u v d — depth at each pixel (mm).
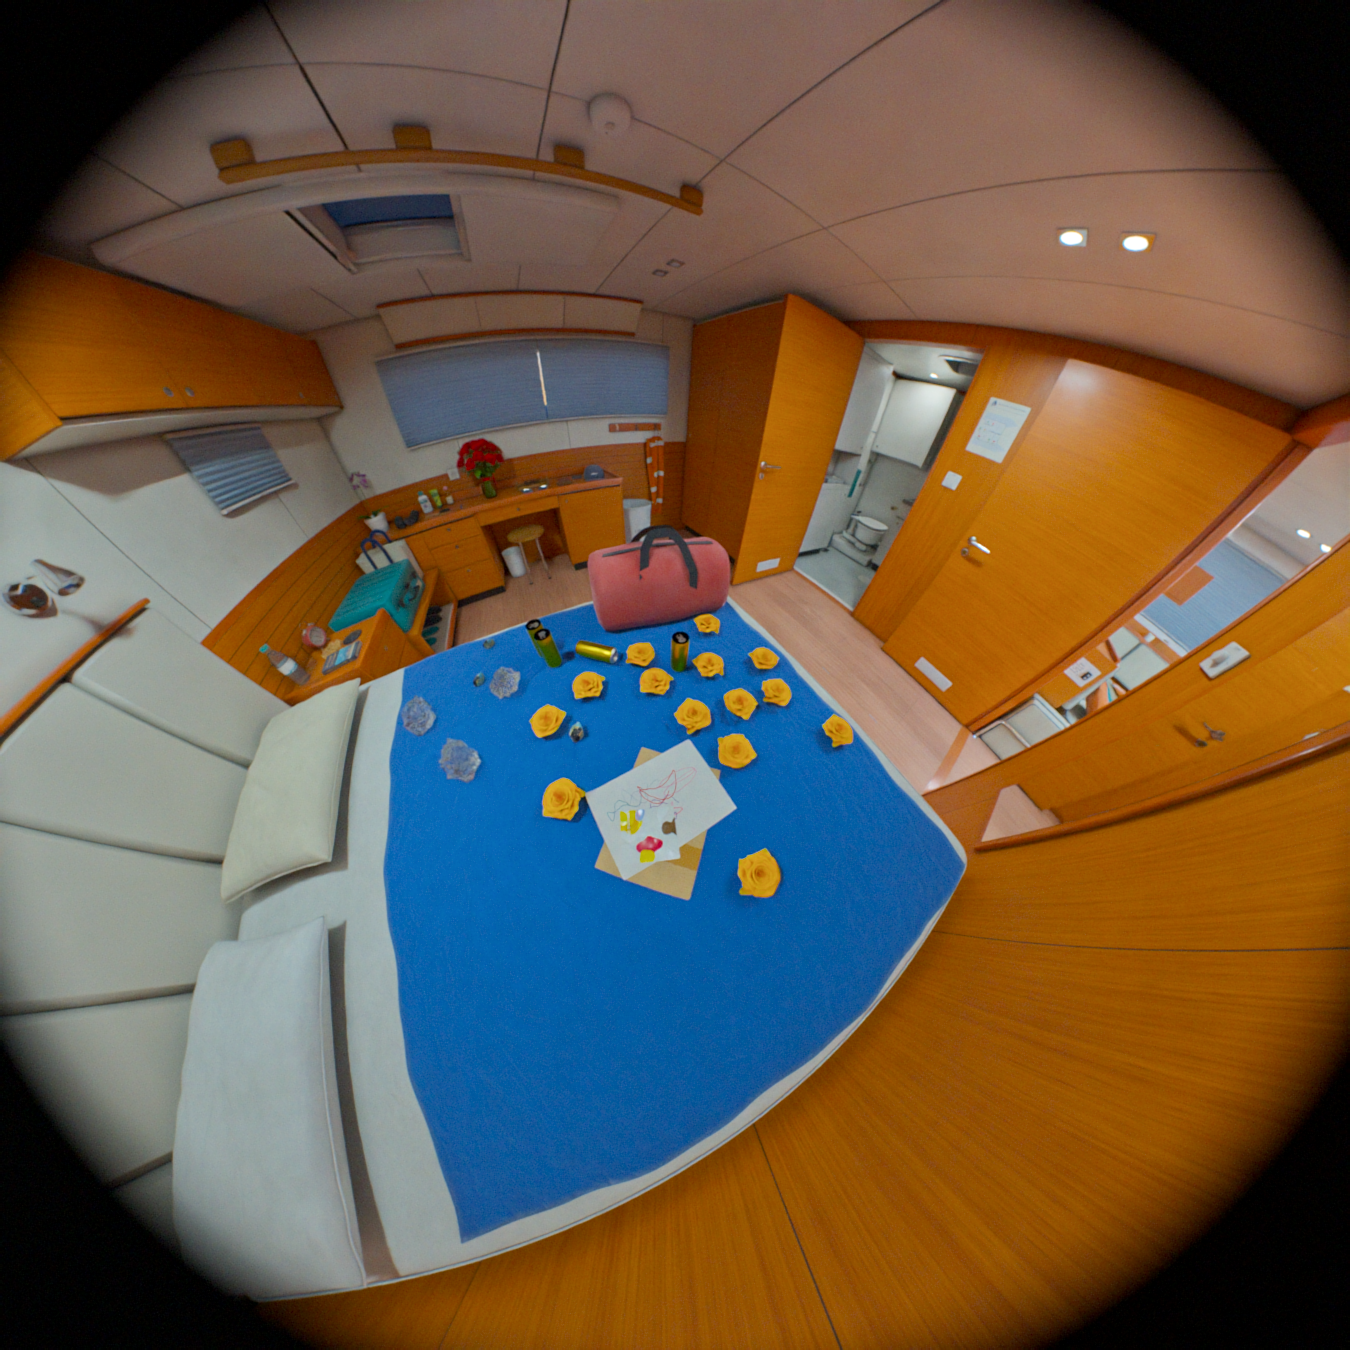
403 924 322
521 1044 236
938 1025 200
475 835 474
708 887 454
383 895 349
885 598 1763
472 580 1806
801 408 1293
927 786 1132
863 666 1707
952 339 706
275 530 603
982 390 733
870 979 315
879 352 1371
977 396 766
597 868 466
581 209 372
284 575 650
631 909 420
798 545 2292
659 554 819
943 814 794
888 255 440
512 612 1898
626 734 677
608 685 776
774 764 638
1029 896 269
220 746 305
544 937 367
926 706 1490
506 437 1570
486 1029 241
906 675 1671
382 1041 176
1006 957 215
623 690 767
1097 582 587
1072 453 513
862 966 334
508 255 529
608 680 788
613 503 1999
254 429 430
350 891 330
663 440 2184
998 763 724
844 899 426
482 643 860
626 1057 245
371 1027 185
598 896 431
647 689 734
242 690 405
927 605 1412
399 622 1066
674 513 2842
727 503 2167
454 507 1552
